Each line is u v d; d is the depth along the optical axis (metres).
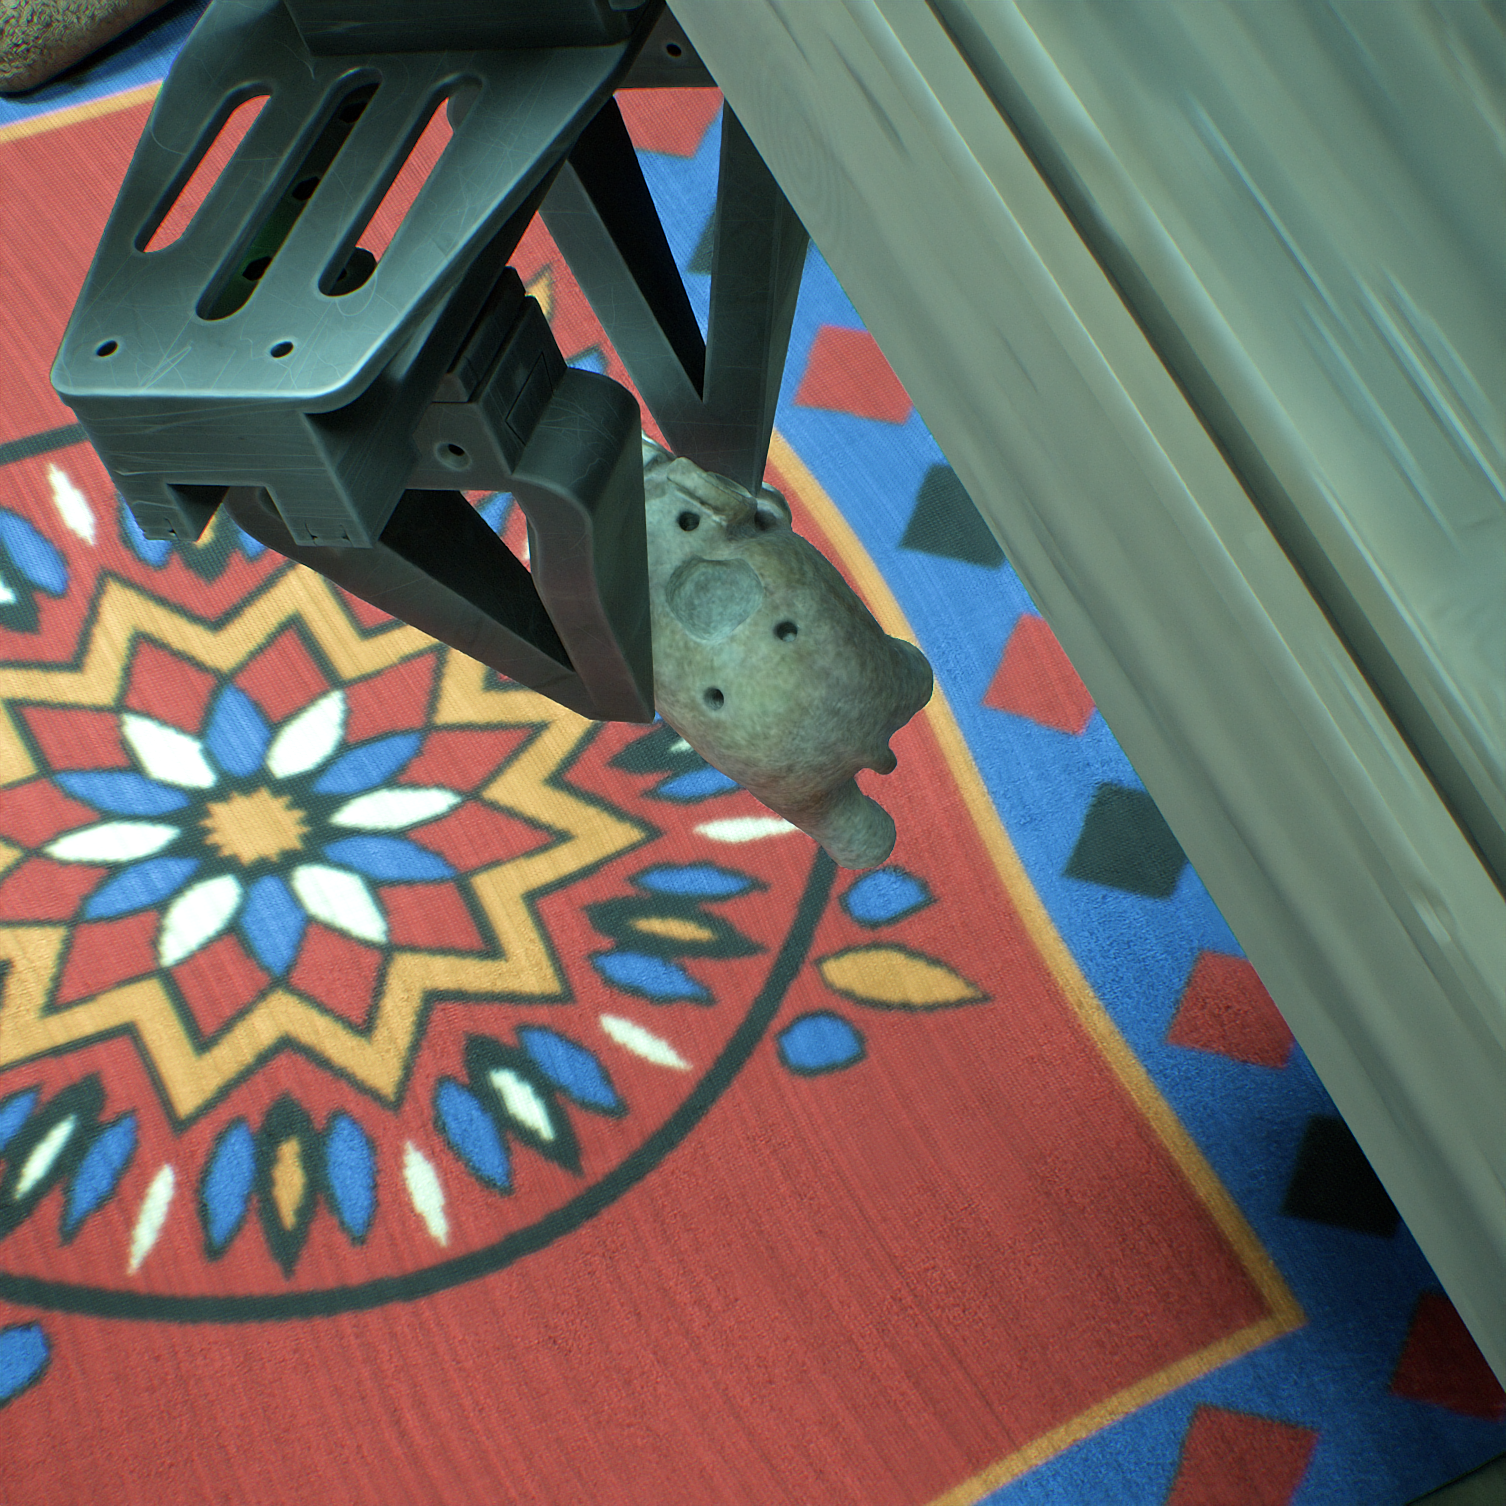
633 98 0.776
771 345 0.552
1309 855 0.241
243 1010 0.665
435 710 0.700
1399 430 0.242
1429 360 0.245
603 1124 0.662
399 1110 0.659
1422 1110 0.239
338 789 0.689
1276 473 0.241
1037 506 0.261
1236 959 0.692
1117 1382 0.649
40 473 0.715
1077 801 0.705
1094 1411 0.646
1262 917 0.250
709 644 0.538
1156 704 0.254
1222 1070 0.681
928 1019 0.680
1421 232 0.250
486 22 0.465
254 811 0.685
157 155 0.476
